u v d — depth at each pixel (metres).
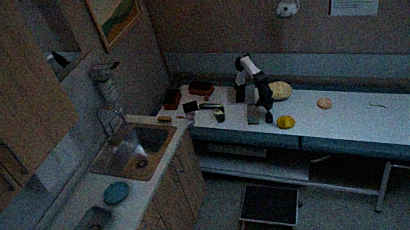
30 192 1.776
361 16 2.263
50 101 1.460
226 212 2.781
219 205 2.842
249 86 2.802
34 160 1.401
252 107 2.493
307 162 2.708
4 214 1.641
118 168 2.264
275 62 2.691
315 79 2.699
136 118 2.458
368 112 2.354
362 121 2.303
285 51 2.612
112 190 1.991
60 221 1.899
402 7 2.149
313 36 2.461
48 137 1.462
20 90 1.318
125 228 1.787
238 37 2.655
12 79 1.282
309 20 2.390
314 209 2.656
